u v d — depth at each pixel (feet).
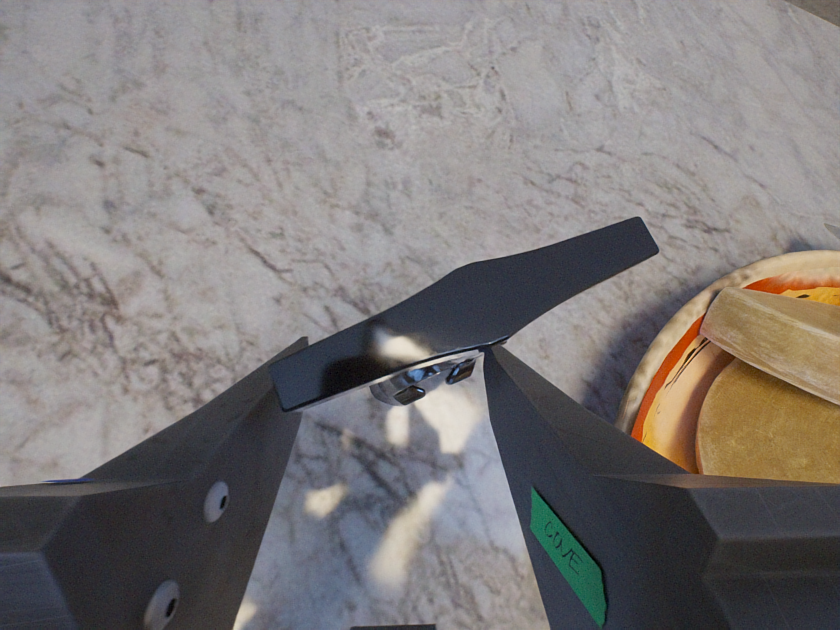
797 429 0.619
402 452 0.781
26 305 0.777
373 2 1.043
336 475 0.760
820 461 0.581
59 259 0.805
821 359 0.598
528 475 0.311
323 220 0.882
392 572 0.730
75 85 0.901
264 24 0.992
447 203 0.923
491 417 0.382
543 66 1.048
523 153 0.977
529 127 0.997
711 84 1.092
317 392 0.276
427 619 0.717
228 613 0.273
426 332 0.293
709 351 0.773
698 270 0.947
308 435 0.772
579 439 0.263
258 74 0.955
